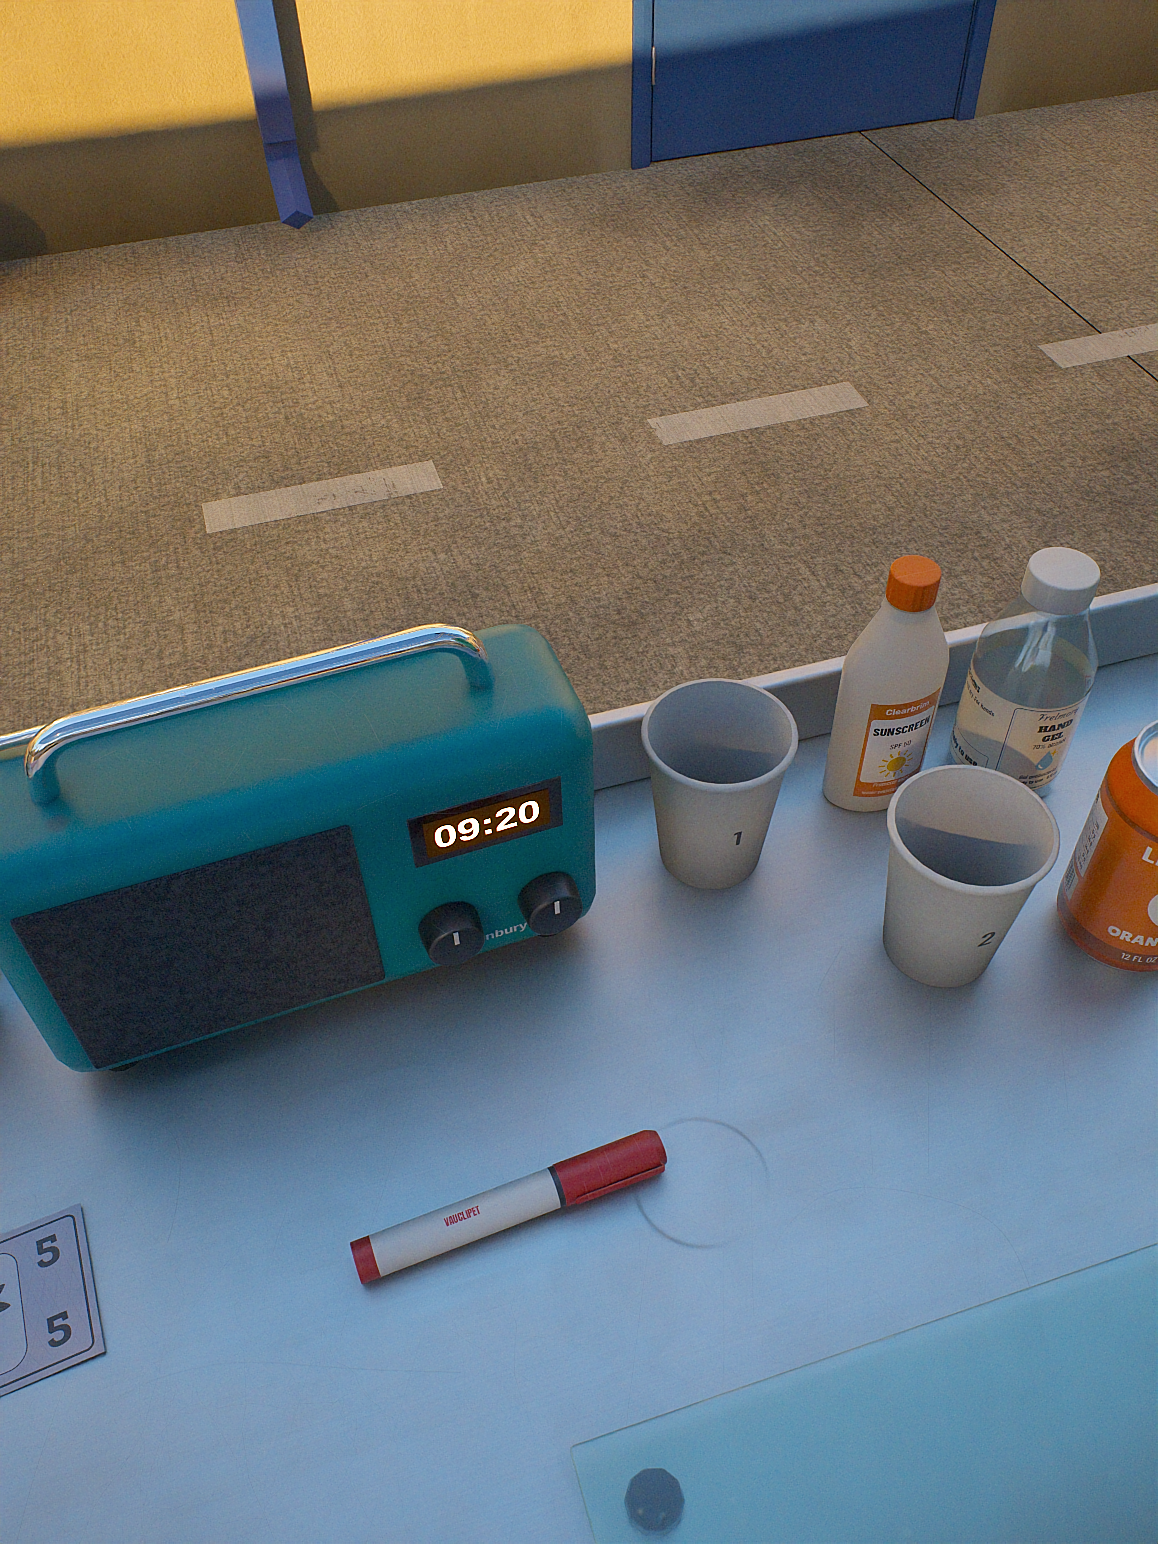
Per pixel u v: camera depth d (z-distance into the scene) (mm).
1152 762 549
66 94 2945
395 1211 542
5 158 2999
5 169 3015
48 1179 555
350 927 552
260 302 2984
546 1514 463
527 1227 536
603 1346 503
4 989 622
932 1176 548
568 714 531
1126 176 3369
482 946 572
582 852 581
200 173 3150
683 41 3279
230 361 2801
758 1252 527
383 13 3024
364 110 3162
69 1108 578
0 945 492
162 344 2858
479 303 2960
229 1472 474
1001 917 564
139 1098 580
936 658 620
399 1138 565
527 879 576
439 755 515
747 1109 571
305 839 506
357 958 569
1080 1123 563
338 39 3034
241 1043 599
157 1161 559
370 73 3107
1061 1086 576
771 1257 525
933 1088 576
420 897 558
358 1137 565
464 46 3128
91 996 524
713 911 646
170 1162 559
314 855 512
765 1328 506
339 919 546
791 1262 524
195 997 548
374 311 2943
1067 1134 560
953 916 562
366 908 547
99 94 2965
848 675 628
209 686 490
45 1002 522
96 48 2899
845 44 3410
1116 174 3378
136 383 2744
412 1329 508
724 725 649
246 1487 471
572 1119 569
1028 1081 578
